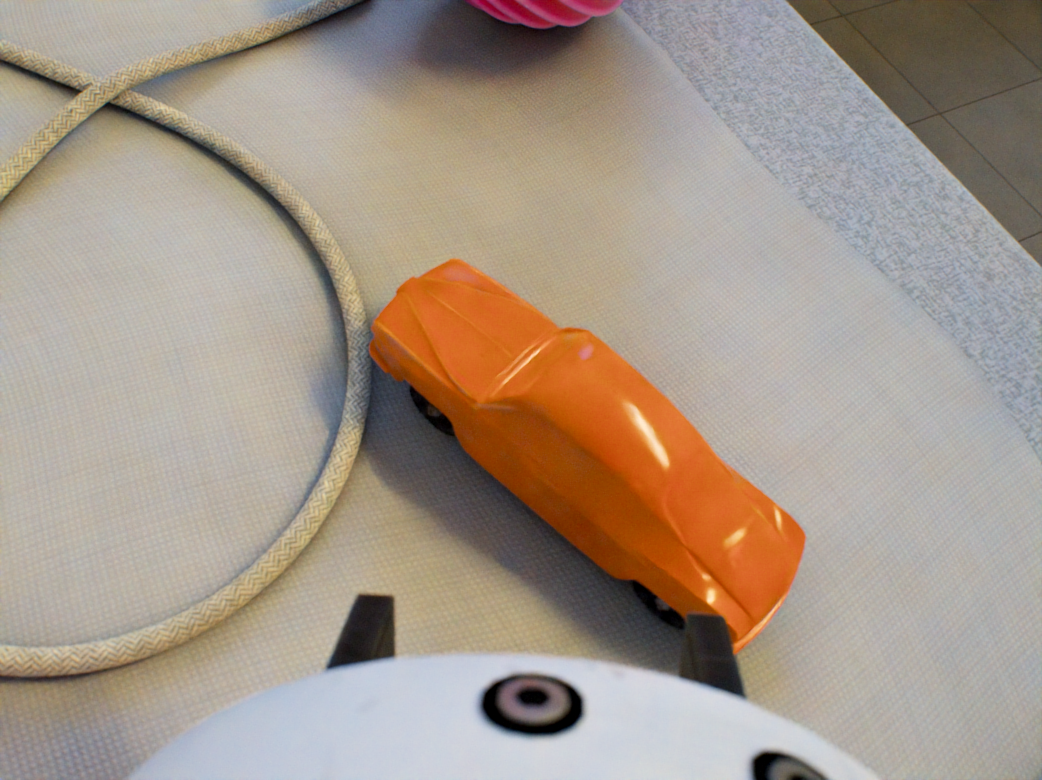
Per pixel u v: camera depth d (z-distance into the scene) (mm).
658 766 55
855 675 163
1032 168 1574
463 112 226
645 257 209
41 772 139
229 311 187
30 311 181
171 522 162
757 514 151
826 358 200
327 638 155
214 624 151
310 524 161
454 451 177
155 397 175
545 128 227
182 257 193
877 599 171
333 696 62
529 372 153
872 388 197
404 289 167
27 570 155
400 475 173
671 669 160
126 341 180
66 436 168
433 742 55
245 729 62
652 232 213
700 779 54
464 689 61
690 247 212
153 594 155
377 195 209
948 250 223
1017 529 183
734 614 145
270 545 162
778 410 191
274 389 179
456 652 156
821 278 212
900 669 165
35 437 167
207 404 175
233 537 162
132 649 146
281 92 222
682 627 159
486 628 159
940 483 186
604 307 200
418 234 204
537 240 207
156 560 158
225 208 201
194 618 149
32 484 163
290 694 65
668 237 213
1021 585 176
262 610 156
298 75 226
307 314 189
